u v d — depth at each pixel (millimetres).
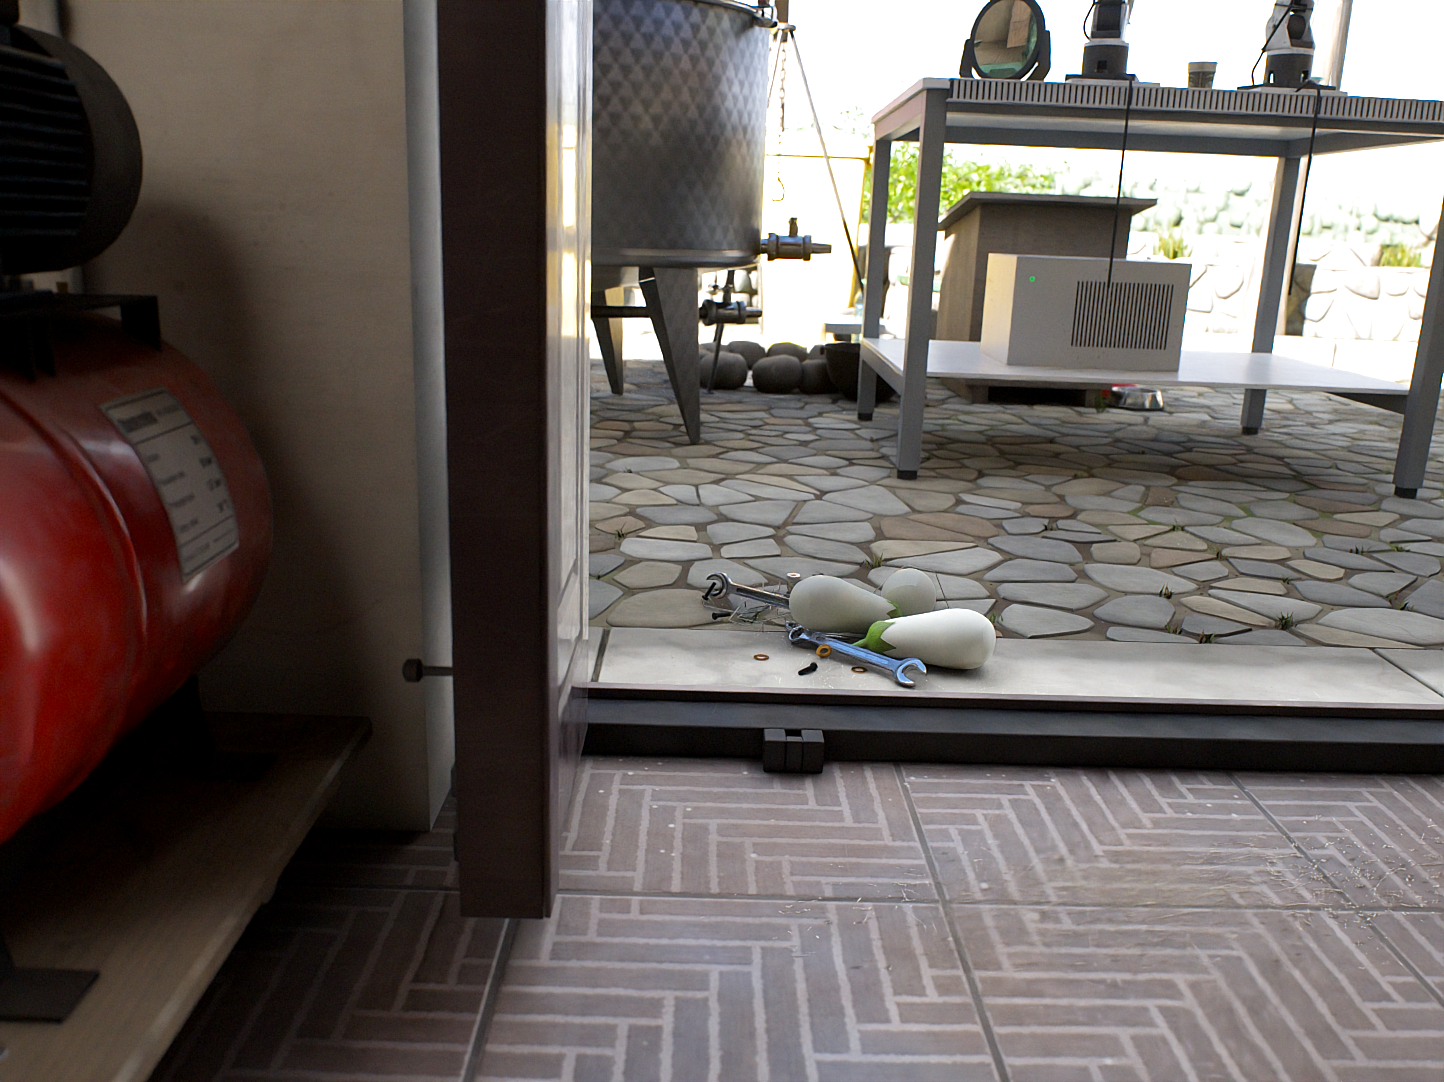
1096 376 2571
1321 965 874
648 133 2616
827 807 1097
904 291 4895
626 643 1509
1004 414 3568
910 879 979
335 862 974
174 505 685
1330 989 846
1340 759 1196
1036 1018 807
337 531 957
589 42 973
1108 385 3748
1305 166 5193
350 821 1027
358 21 854
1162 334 2708
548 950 866
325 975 827
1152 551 2050
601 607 1655
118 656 615
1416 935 916
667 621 1602
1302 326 5815
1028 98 2324
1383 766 1199
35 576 542
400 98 869
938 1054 769
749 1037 780
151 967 628
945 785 1149
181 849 747
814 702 1247
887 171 3182
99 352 714
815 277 5145
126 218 760
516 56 685
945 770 1181
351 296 907
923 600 1580
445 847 1004
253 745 898
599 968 847
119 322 784
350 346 917
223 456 765
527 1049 761
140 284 904
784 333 5223
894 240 7124
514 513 758
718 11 2649
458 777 808
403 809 1024
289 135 875
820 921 915
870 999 823
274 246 897
